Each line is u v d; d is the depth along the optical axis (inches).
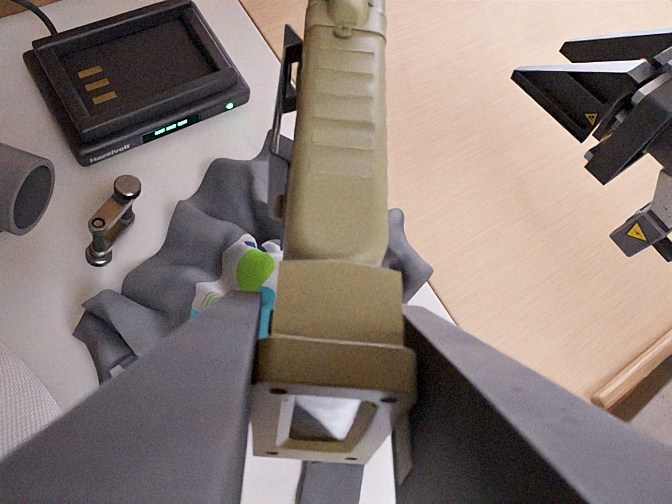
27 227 16.54
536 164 23.58
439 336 3.54
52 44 18.67
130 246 18.62
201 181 20.00
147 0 22.28
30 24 20.76
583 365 20.69
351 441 4.53
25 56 19.08
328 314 3.68
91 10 21.55
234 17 22.90
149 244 18.78
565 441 2.06
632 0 28.85
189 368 2.45
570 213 23.05
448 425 2.92
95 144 18.46
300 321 3.63
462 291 20.69
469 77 24.50
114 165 19.51
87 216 18.66
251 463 17.05
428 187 21.99
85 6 21.56
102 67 19.53
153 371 2.37
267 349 3.43
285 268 3.83
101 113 18.90
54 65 18.37
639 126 12.86
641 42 14.86
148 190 19.45
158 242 18.87
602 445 2.06
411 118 23.01
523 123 24.23
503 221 22.19
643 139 12.94
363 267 3.91
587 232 22.90
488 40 25.55
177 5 20.33
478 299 20.72
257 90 21.88
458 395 2.81
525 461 2.04
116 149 19.00
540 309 21.14
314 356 3.42
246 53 22.39
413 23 24.92
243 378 2.38
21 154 15.64
